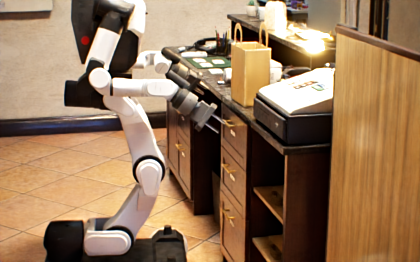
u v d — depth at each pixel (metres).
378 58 2.291
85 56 3.164
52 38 6.031
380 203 2.331
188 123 4.390
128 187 4.962
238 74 3.423
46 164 5.425
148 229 4.278
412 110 2.101
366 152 2.412
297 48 3.773
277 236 3.244
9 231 4.232
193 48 4.949
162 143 5.953
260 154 3.239
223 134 3.609
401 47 2.165
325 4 7.031
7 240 4.110
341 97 2.584
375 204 2.366
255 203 3.290
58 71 6.105
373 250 2.396
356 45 2.440
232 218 3.478
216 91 3.705
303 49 3.692
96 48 2.955
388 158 2.262
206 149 4.399
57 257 3.394
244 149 3.261
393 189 2.240
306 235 2.884
